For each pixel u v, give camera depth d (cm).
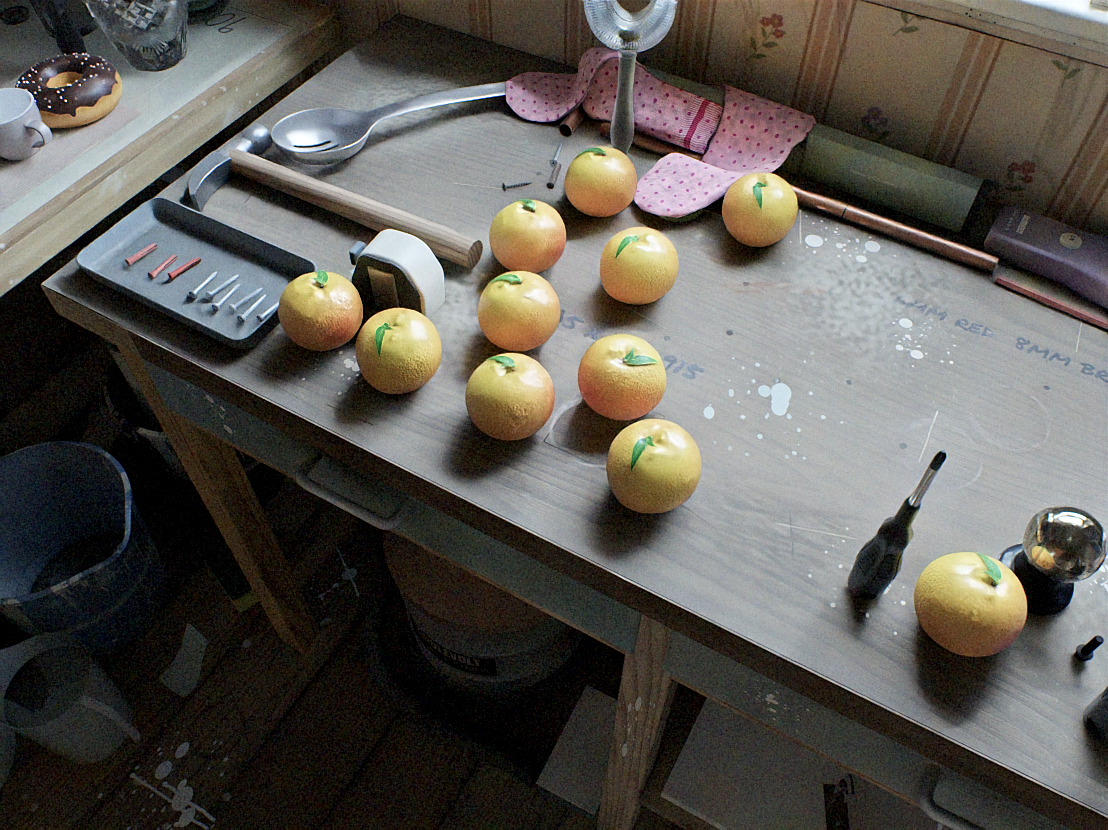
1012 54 77.4
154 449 142.4
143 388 93.0
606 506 65.0
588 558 62.4
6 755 128.9
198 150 152.3
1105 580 61.5
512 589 79.8
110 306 77.3
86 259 78.9
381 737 134.2
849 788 98.3
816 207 84.8
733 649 60.6
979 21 77.1
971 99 81.9
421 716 132.3
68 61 93.5
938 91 82.9
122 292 77.2
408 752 132.4
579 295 78.3
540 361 73.6
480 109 95.6
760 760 106.8
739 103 86.8
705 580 61.4
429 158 90.3
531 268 77.0
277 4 109.3
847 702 57.8
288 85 114.3
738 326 76.2
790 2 84.1
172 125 93.9
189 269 79.7
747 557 62.5
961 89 81.7
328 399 71.0
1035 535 56.6
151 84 98.5
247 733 133.9
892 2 79.7
